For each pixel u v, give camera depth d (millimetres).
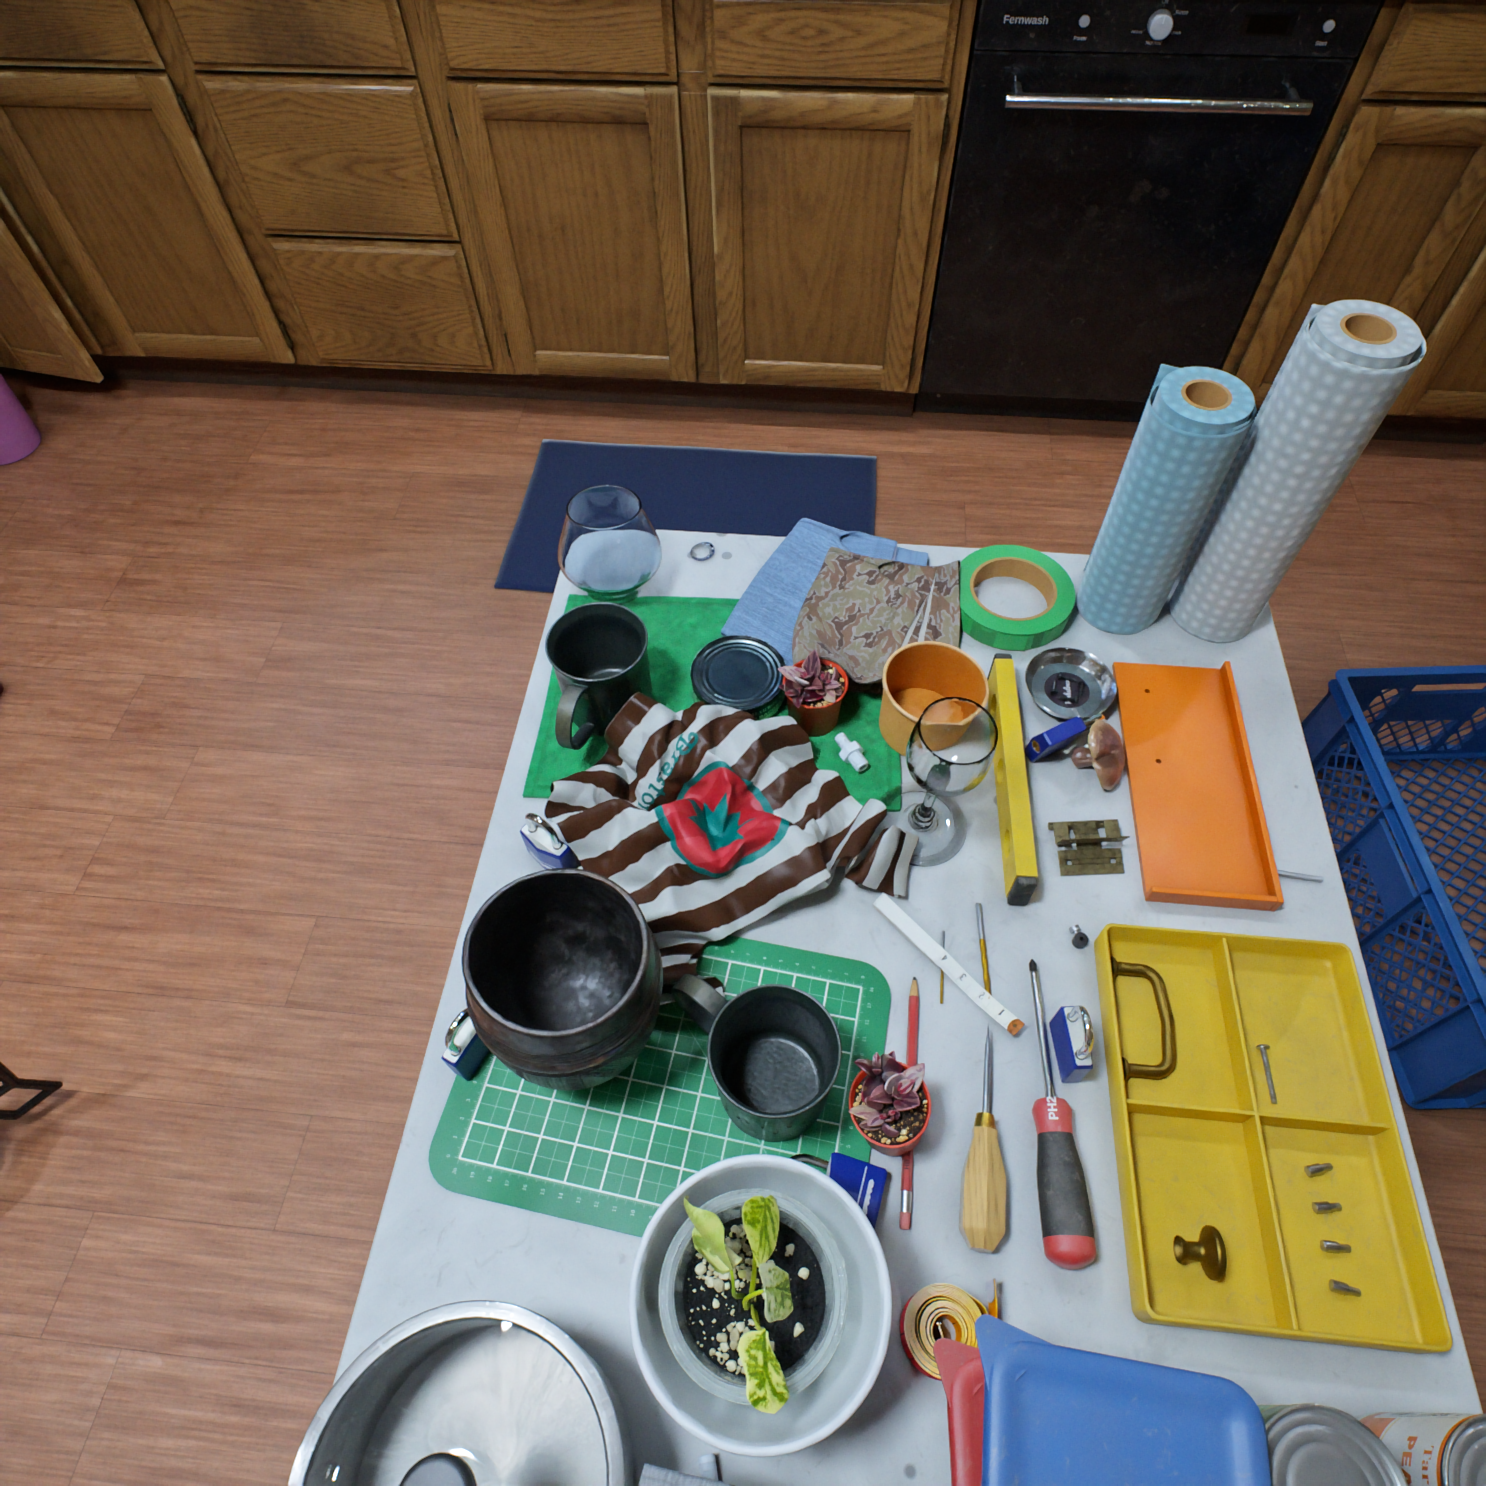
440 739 1782
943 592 936
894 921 765
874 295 1940
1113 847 805
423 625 1936
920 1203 658
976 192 1769
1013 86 1612
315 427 2283
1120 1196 654
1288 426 741
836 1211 574
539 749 864
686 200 1836
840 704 850
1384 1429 550
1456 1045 1304
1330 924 764
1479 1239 1300
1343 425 718
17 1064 1465
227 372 2352
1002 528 2057
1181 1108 664
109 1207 1353
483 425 2276
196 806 1712
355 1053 1465
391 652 1899
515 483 2162
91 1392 1233
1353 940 756
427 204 1870
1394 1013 1429
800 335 2029
